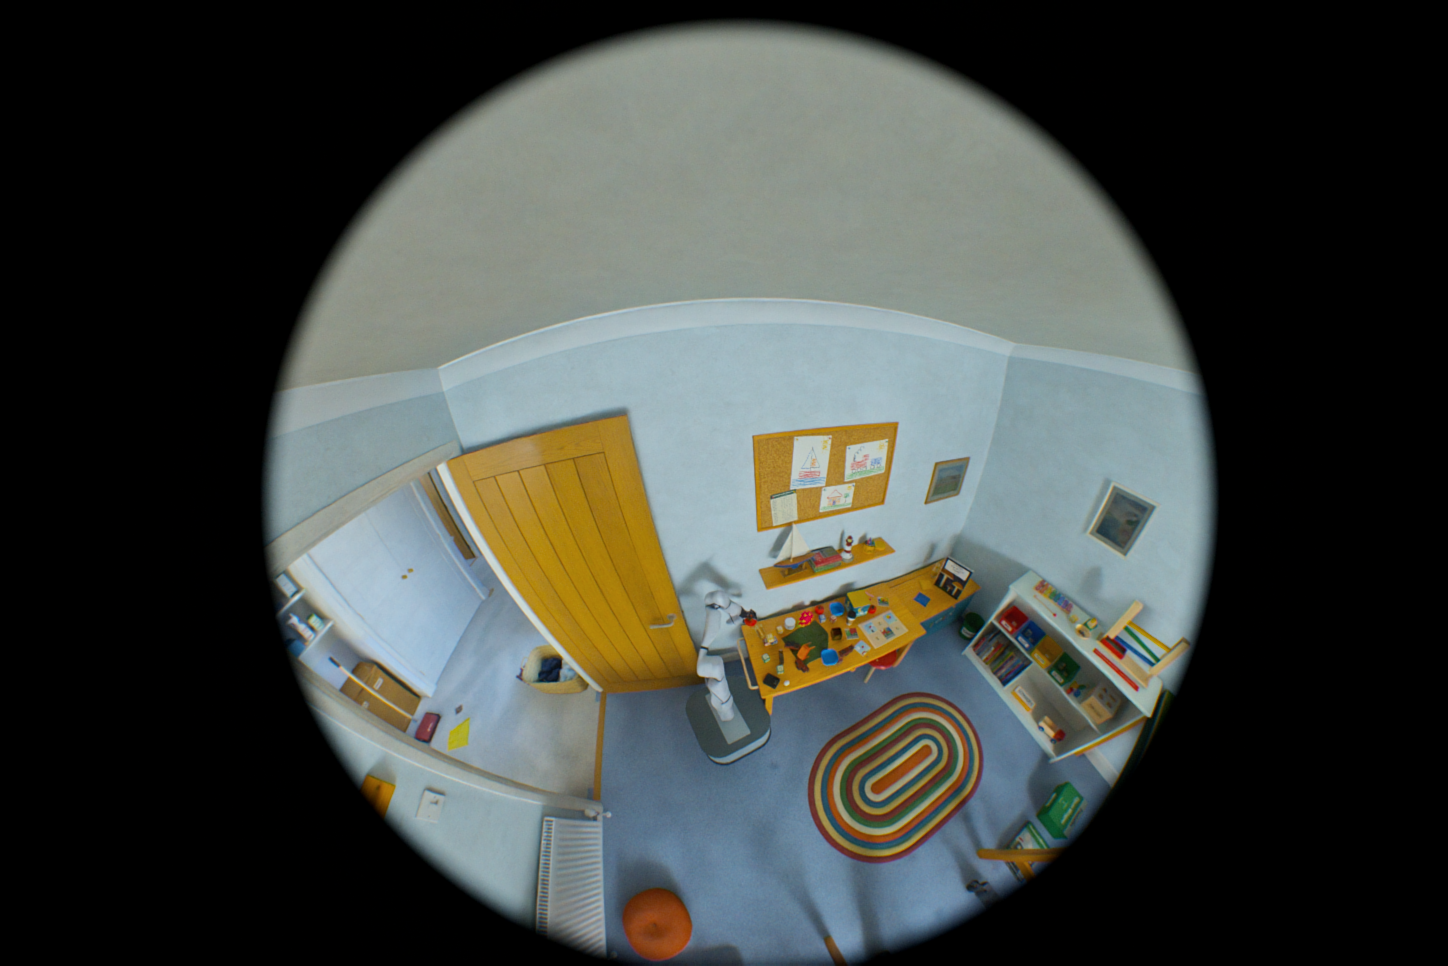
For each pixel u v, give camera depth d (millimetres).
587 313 671
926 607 1648
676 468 1134
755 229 323
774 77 67
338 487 293
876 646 1424
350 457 331
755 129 120
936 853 578
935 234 266
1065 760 655
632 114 88
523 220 177
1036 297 372
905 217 241
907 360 1117
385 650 1037
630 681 1618
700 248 382
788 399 1099
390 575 1292
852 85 65
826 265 484
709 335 910
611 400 939
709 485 1208
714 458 1153
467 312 346
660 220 267
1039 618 1195
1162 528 465
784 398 1093
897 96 65
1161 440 442
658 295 651
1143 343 290
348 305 115
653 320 815
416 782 247
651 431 1035
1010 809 606
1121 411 621
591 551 1049
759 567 1523
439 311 282
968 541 1879
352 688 695
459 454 796
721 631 1749
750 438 1147
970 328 994
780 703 1611
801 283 637
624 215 236
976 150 89
